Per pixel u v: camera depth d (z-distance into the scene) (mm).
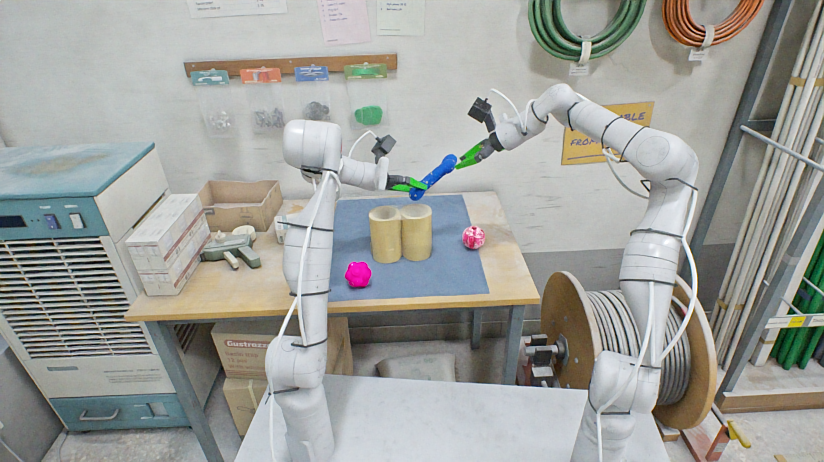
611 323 1527
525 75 1522
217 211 1488
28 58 1443
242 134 1598
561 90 1064
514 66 1506
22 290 1441
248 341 1449
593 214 1816
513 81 1531
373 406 1130
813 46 1344
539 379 1665
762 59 1483
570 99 1066
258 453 1032
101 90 1503
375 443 1045
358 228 1520
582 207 1797
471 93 1548
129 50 1441
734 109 1606
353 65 1427
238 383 1538
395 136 1620
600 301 1602
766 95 1583
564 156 1677
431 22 1427
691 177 854
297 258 840
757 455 1618
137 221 1427
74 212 1244
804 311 1786
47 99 1512
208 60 1453
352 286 1250
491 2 1403
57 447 1727
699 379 1458
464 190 1741
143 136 1590
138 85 1499
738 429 1388
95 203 1234
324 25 1421
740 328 1796
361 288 1252
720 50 1499
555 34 1355
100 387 1615
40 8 1370
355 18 1413
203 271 1342
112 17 1390
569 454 1008
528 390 1156
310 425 929
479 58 1489
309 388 868
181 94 1519
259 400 1566
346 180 1211
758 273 1686
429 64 1494
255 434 1074
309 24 1419
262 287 1270
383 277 1290
